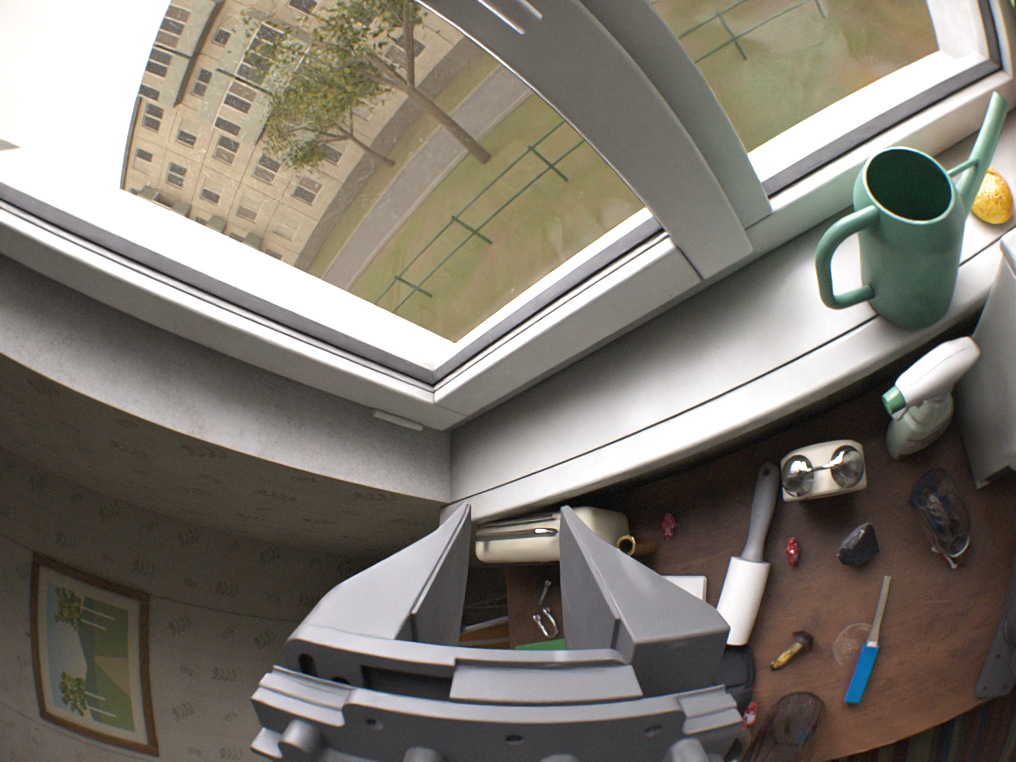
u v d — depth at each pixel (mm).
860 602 282
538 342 438
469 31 168
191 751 505
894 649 221
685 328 415
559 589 601
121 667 496
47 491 529
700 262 340
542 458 512
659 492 539
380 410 547
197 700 619
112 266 267
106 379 304
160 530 782
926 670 173
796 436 415
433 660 53
